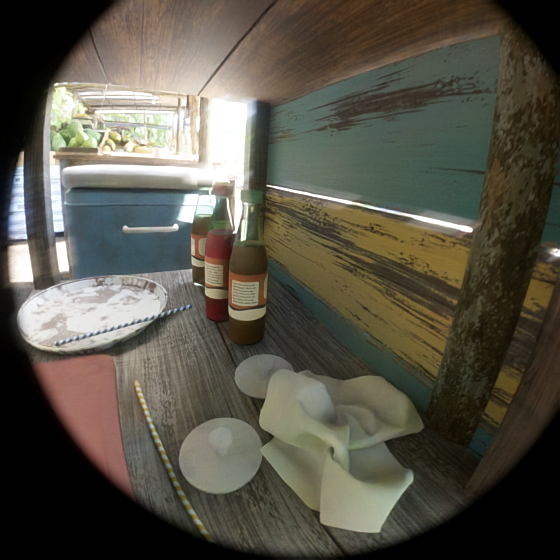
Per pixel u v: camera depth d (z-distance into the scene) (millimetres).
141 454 215
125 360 331
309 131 495
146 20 255
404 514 187
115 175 570
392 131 330
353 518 161
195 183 672
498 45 210
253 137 631
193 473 201
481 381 237
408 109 307
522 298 212
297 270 563
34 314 373
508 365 223
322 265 481
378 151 353
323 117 455
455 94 255
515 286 212
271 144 644
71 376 202
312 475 220
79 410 171
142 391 288
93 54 330
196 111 2784
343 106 408
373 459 238
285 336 433
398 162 326
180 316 455
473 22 211
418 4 205
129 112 7932
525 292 211
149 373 317
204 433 241
